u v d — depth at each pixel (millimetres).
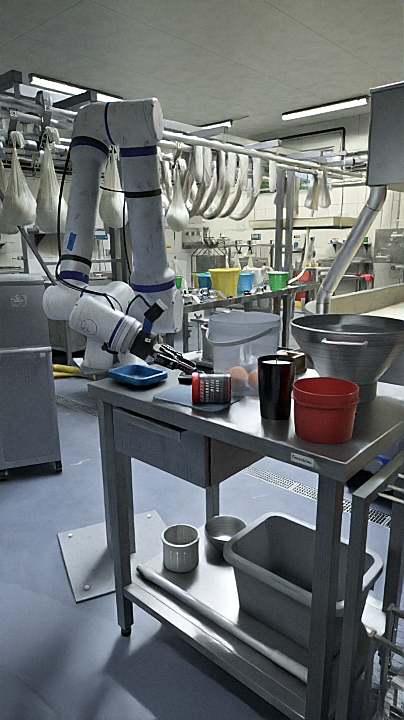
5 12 4550
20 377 2539
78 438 3223
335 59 5838
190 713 1336
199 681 1433
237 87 6859
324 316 1355
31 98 2768
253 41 5281
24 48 5396
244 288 4281
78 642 1578
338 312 3417
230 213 4276
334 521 951
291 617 1298
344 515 2286
